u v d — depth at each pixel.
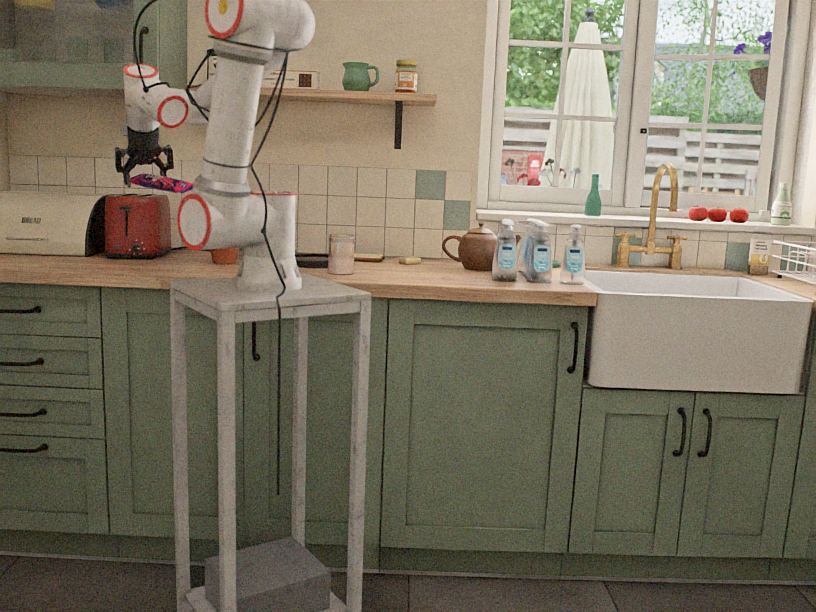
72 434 2.159
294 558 1.883
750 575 2.308
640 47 2.711
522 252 2.358
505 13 2.714
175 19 2.383
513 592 2.225
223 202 1.524
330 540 2.216
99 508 2.199
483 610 2.127
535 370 2.133
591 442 2.162
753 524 2.217
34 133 2.579
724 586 2.292
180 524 1.843
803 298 2.122
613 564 2.300
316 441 2.170
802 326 2.083
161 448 2.174
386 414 2.147
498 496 2.200
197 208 1.532
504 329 2.112
